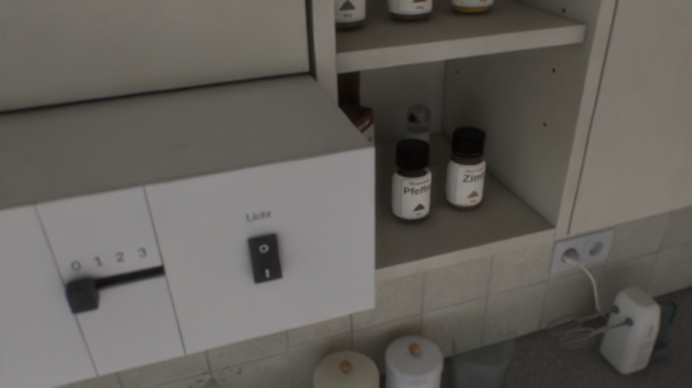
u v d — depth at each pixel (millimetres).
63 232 294
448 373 1171
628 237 1211
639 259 1263
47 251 296
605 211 654
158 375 973
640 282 1308
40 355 326
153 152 333
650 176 650
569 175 606
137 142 346
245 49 427
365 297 388
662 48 561
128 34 395
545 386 1133
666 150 637
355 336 1085
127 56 402
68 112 396
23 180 306
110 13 385
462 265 1085
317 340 1059
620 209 661
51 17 375
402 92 831
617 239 1202
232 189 314
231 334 365
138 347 346
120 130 364
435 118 872
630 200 659
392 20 565
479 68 738
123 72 407
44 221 288
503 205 686
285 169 319
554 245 1136
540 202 660
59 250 298
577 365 1179
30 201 286
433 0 650
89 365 341
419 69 821
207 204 313
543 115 624
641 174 643
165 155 328
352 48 477
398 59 486
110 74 404
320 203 338
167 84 421
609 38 535
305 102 399
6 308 305
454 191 667
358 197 345
